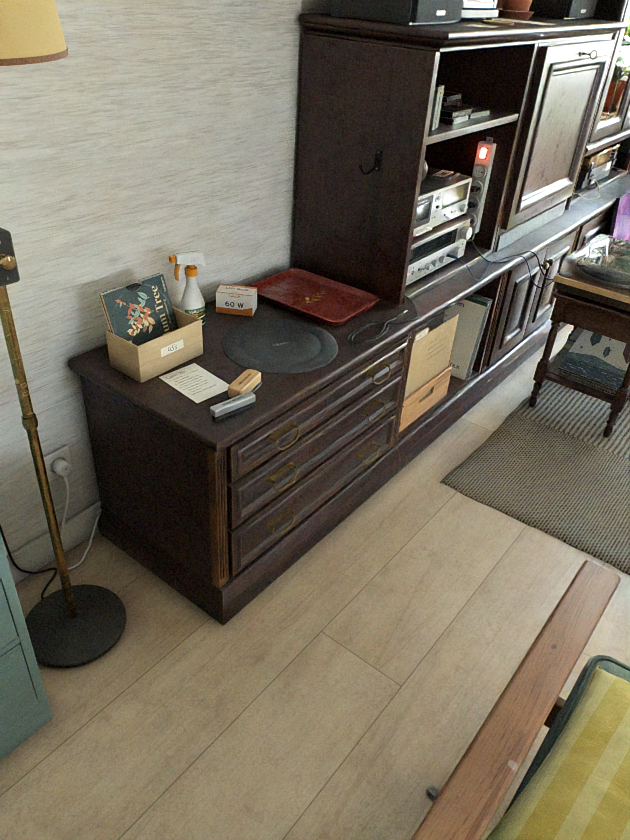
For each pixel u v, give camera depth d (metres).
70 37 1.332
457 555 1.970
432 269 2.144
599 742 0.942
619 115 3.018
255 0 1.659
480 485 2.236
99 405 1.668
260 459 1.561
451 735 1.504
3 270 1.117
